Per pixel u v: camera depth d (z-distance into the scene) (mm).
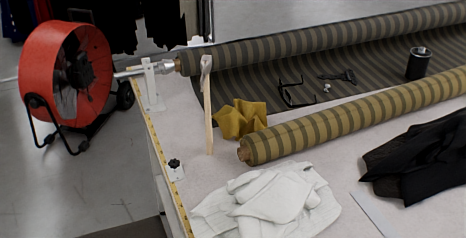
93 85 2980
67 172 2721
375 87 1754
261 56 1678
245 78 1808
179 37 3466
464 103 1659
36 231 2358
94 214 2447
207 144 1419
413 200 1237
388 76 1820
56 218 2428
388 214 1234
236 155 1442
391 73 1838
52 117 2586
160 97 1708
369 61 1919
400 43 2019
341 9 4660
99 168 2746
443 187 1274
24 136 3013
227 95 1723
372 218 1219
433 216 1225
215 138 1514
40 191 2595
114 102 3327
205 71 1248
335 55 1932
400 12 1861
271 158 1373
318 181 1305
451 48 2003
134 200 2526
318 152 1448
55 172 2723
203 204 1216
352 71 1844
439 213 1234
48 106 2546
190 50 1615
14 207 2497
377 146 1468
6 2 3967
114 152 2865
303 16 4531
